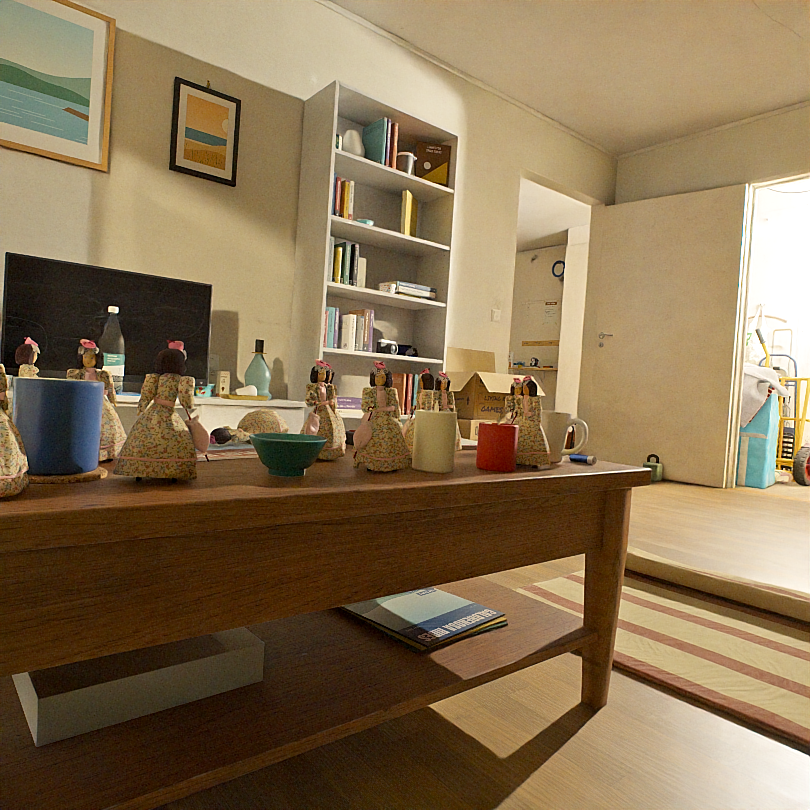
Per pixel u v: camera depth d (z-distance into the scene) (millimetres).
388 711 743
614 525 1012
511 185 3951
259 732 672
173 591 565
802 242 4910
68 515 469
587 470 951
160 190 2569
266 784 788
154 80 2523
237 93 2753
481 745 907
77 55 2322
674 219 4180
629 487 991
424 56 3403
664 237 4224
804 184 4928
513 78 3637
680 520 2783
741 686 1138
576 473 904
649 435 4268
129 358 2311
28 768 584
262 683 781
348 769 830
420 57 3407
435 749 890
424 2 2969
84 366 720
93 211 2411
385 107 2929
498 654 914
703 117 3965
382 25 3183
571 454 1072
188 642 882
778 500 3595
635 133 4274
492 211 3854
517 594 1196
